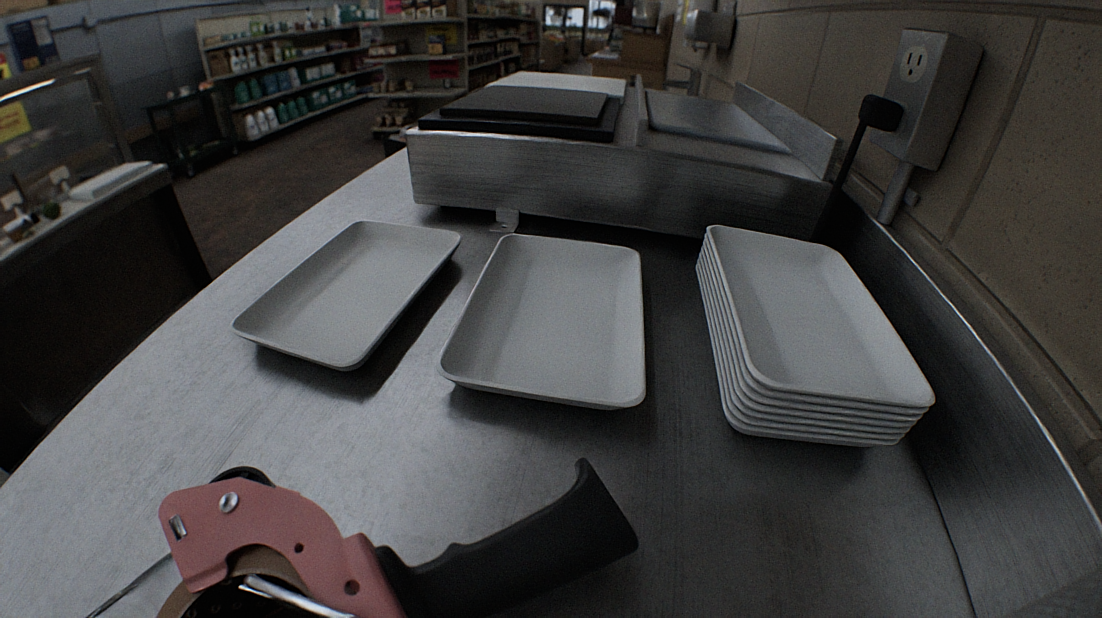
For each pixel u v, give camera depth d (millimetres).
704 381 301
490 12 4163
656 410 279
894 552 185
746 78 859
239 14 3632
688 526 212
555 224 498
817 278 342
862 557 186
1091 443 113
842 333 279
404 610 133
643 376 272
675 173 412
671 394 291
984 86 200
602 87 671
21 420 805
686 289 398
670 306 374
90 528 171
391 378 295
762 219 418
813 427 228
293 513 150
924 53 226
